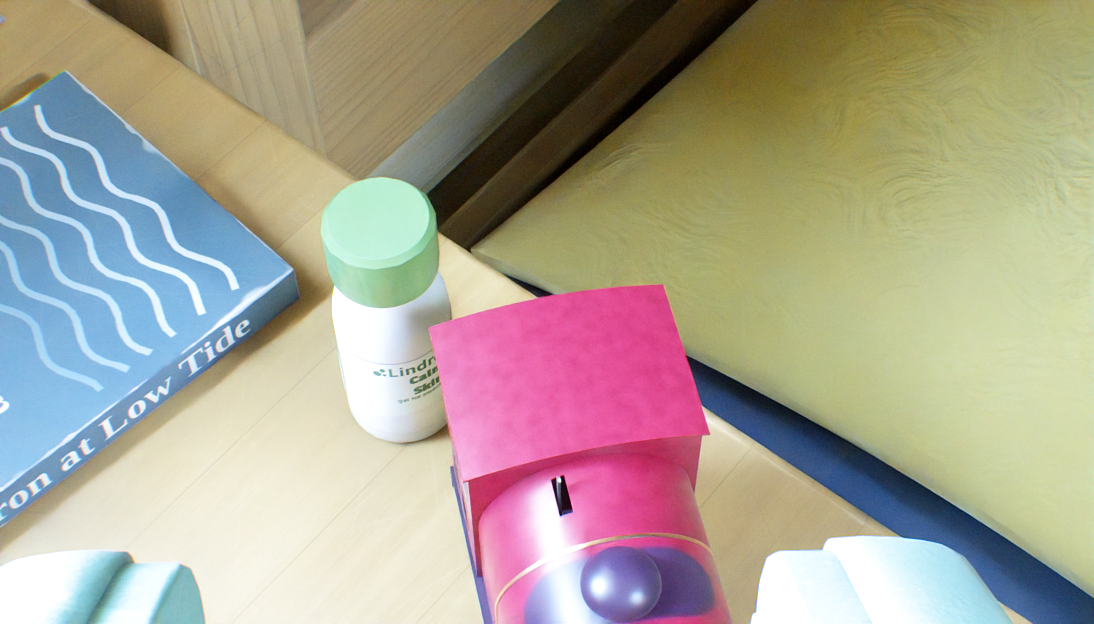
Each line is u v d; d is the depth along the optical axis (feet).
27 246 1.895
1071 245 2.785
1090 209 2.805
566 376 1.497
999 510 2.792
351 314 1.651
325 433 1.833
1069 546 2.745
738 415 3.139
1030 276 2.781
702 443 1.825
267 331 1.904
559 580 1.429
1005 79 2.956
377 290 1.591
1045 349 2.741
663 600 1.412
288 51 2.417
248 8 2.288
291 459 1.816
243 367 1.878
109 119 1.993
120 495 1.793
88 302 1.854
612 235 3.027
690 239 2.973
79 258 1.886
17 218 1.916
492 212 3.466
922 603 0.280
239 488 1.797
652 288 1.561
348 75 2.699
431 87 2.931
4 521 1.768
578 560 1.430
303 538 1.766
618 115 3.638
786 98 3.021
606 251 3.031
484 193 3.492
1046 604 2.938
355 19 2.628
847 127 2.972
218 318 1.842
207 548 1.760
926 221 2.877
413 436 1.810
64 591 0.288
